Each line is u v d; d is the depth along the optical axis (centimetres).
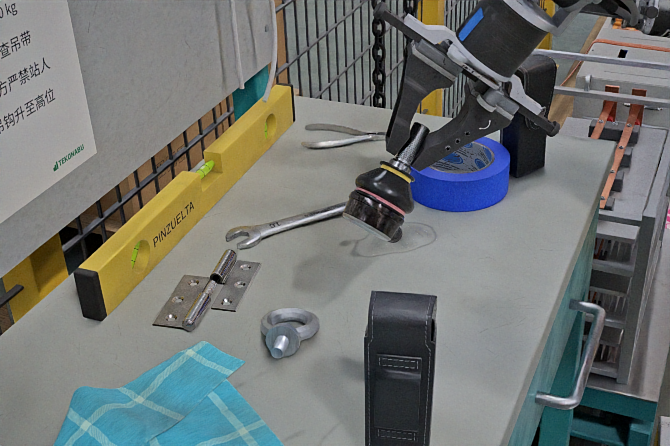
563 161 109.0
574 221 97.8
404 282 89.6
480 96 72.4
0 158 81.1
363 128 118.6
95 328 85.4
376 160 111.1
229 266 91.7
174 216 95.5
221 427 73.5
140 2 95.9
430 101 228.8
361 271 91.5
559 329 97.5
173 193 95.7
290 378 78.5
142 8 96.4
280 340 79.2
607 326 169.1
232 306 87.0
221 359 80.6
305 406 75.5
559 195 102.4
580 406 202.2
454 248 94.3
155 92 101.4
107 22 91.4
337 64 172.8
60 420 75.2
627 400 163.6
